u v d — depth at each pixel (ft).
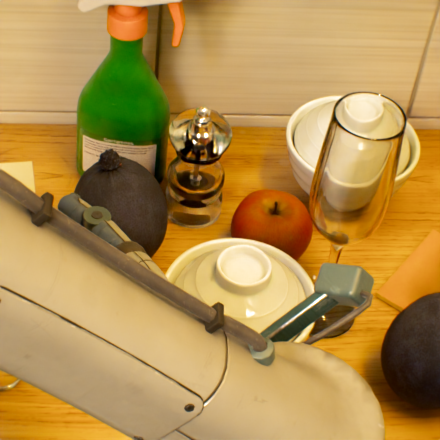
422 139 3.556
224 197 3.284
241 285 2.595
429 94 3.495
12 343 1.372
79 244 1.421
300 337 2.647
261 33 3.267
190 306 1.492
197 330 1.499
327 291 1.848
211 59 3.321
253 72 3.371
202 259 2.732
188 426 1.506
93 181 2.871
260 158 3.420
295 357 1.683
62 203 2.179
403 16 3.266
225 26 3.237
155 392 1.451
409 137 3.230
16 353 1.387
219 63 3.335
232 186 3.321
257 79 3.393
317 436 1.570
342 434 1.598
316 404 1.591
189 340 1.476
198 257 2.770
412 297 3.049
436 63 3.406
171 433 1.519
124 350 1.411
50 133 3.411
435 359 2.621
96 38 3.230
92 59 3.284
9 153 3.331
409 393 2.700
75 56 3.271
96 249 1.413
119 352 1.406
